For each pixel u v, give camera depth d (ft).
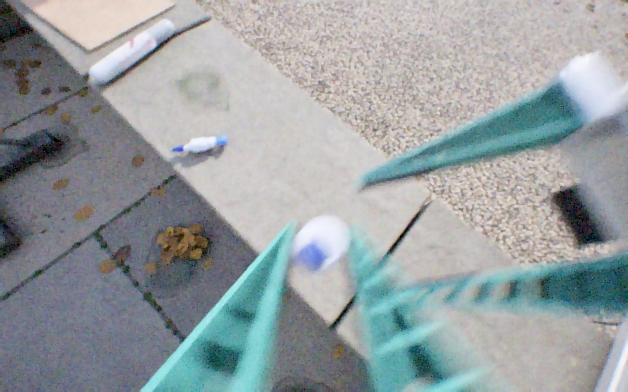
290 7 3.989
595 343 1.031
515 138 0.291
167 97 1.240
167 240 2.597
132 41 1.247
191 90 1.275
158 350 2.299
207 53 1.387
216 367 0.164
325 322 0.940
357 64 3.666
